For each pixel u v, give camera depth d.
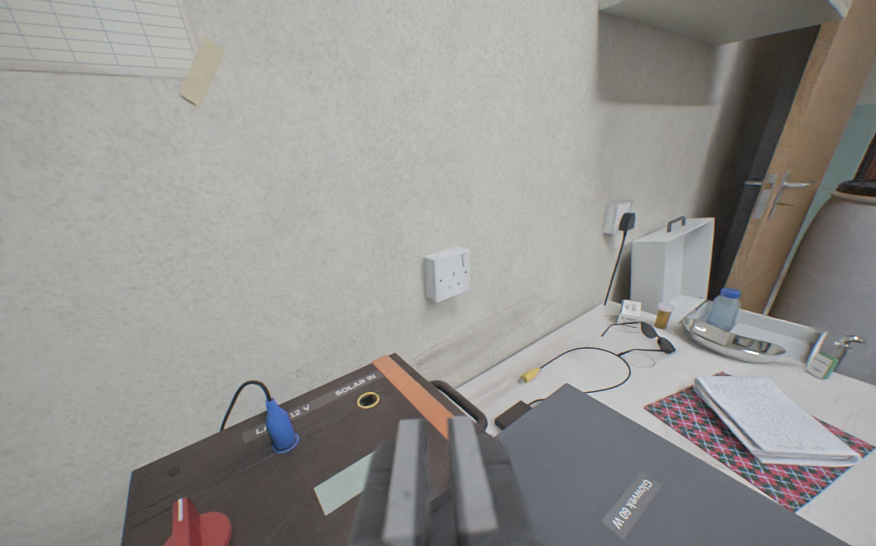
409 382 0.404
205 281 0.397
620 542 0.423
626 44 0.744
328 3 0.382
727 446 0.557
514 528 0.058
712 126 1.211
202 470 0.309
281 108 0.387
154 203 0.346
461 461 0.071
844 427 0.580
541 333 0.936
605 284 1.091
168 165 0.343
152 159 0.334
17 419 0.336
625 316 0.913
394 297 0.578
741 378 0.647
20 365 0.325
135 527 0.264
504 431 0.593
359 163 0.464
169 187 0.349
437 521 0.286
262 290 0.440
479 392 0.716
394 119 0.474
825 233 1.444
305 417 0.363
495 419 0.620
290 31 0.369
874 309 1.356
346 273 0.507
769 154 1.642
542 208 0.752
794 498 0.473
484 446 0.081
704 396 0.636
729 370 0.733
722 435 0.577
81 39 0.283
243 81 0.358
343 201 0.467
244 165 0.383
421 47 0.464
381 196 0.500
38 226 0.303
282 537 0.250
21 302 0.312
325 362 0.535
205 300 0.403
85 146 0.304
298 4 0.365
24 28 0.264
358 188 0.475
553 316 0.947
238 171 0.381
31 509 0.366
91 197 0.317
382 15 0.420
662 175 1.086
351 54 0.413
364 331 0.562
